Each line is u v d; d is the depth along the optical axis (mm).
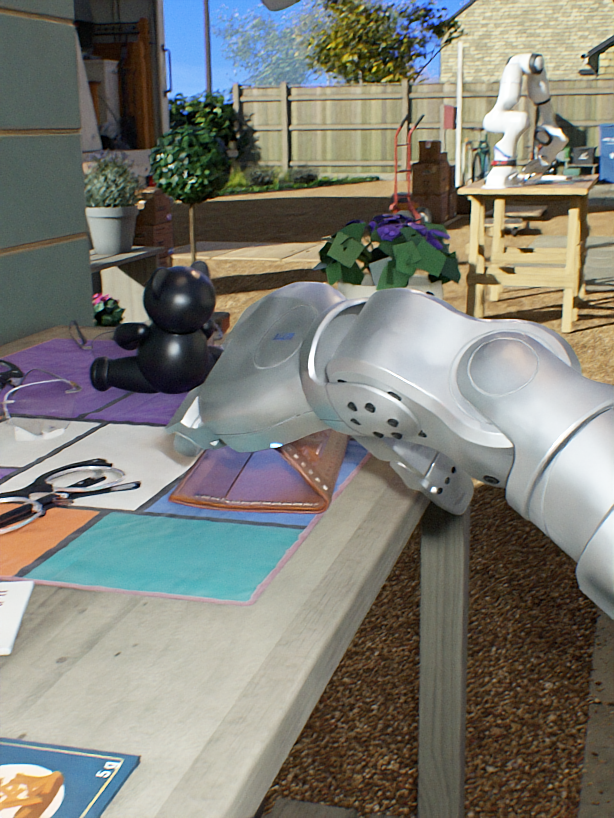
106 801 372
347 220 12981
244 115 22086
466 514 1134
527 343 419
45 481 655
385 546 603
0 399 927
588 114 20285
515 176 5900
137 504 665
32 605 530
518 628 2491
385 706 2175
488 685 2241
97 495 683
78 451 776
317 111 21659
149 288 891
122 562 577
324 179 21216
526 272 6250
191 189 4722
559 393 402
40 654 481
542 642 2420
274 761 423
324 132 21723
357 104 21409
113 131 10336
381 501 669
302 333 494
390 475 718
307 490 675
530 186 5941
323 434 719
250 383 501
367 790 1895
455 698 1173
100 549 595
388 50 24686
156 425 837
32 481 710
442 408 423
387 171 21557
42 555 588
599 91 20092
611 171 19607
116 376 932
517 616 2553
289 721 440
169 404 903
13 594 536
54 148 1265
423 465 523
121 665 470
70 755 399
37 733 418
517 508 416
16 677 461
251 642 489
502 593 2677
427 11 23739
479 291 6358
